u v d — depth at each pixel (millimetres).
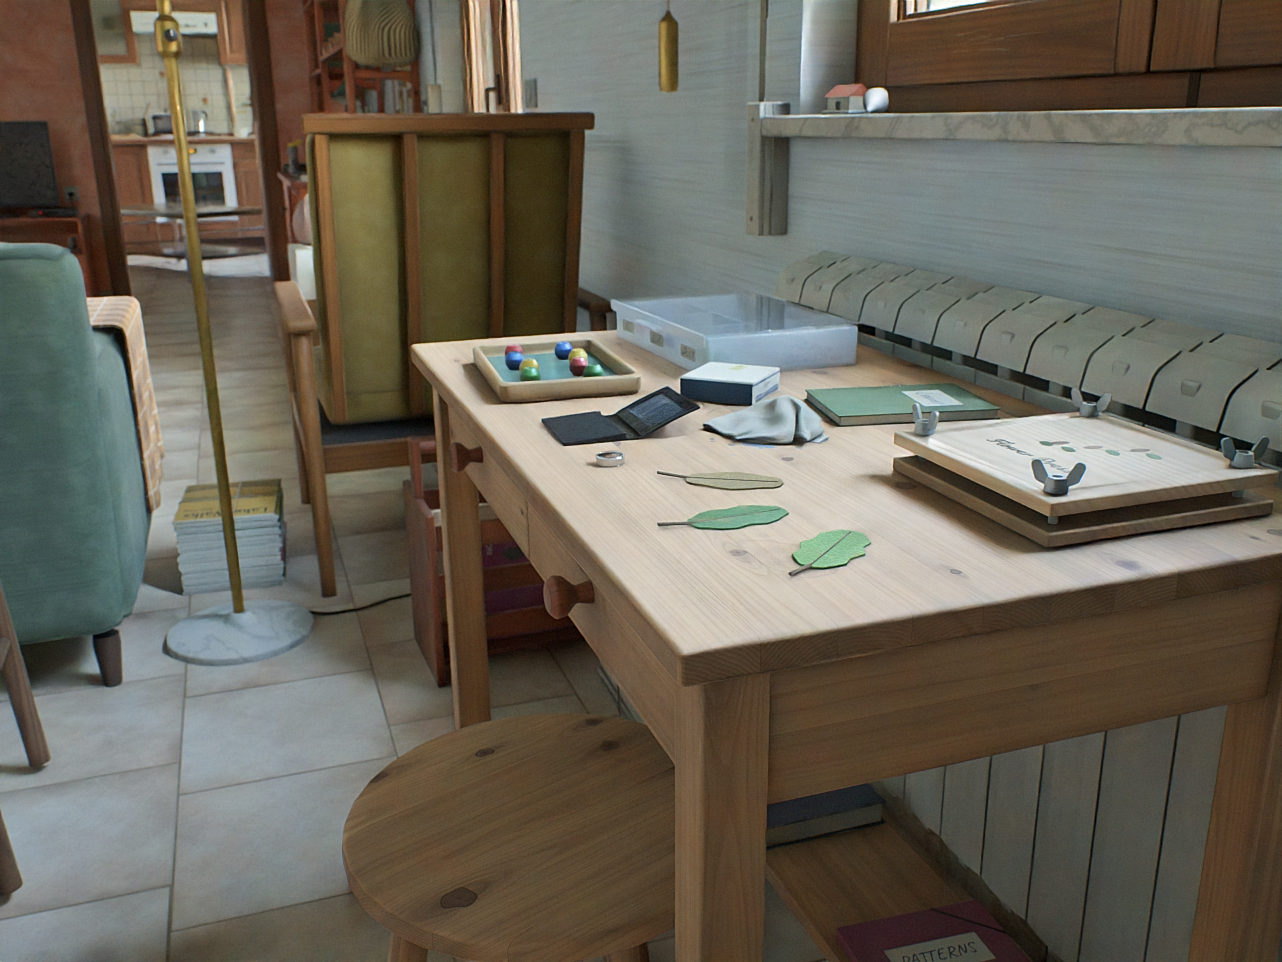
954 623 631
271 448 3629
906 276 1392
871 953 1129
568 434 965
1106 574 669
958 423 1003
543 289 2574
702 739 621
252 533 2495
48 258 1839
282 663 2180
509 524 1091
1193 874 971
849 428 990
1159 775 1000
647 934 801
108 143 6367
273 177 6684
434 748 1010
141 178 8891
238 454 3565
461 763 986
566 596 817
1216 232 1027
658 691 713
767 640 593
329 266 2358
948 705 685
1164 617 725
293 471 3386
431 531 1986
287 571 2628
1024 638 691
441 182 2379
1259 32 1050
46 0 6087
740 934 667
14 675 1755
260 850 1619
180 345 5346
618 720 1059
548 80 3024
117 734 1931
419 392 2566
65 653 2230
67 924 1473
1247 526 745
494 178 2379
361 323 2478
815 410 1052
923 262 1469
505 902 810
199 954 1417
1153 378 967
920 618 622
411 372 2537
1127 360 998
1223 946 840
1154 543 717
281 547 2596
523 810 918
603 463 885
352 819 914
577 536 744
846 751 669
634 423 993
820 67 1729
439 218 2412
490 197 2411
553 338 1415
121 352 2302
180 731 1940
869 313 1382
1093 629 708
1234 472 750
